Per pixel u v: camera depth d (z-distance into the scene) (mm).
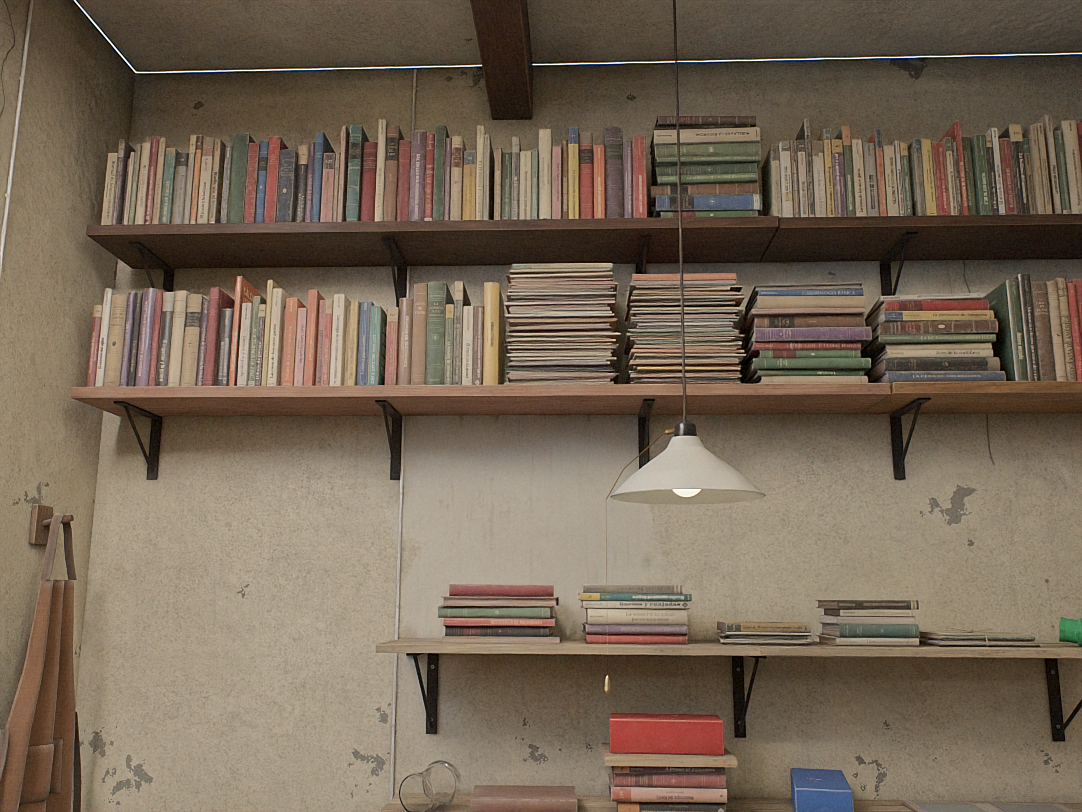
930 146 2098
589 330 2078
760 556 2158
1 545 1887
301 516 2224
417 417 2257
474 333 2081
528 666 2134
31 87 1996
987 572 2129
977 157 2089
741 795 2061
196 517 2235
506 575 2176
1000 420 2193
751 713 2093
